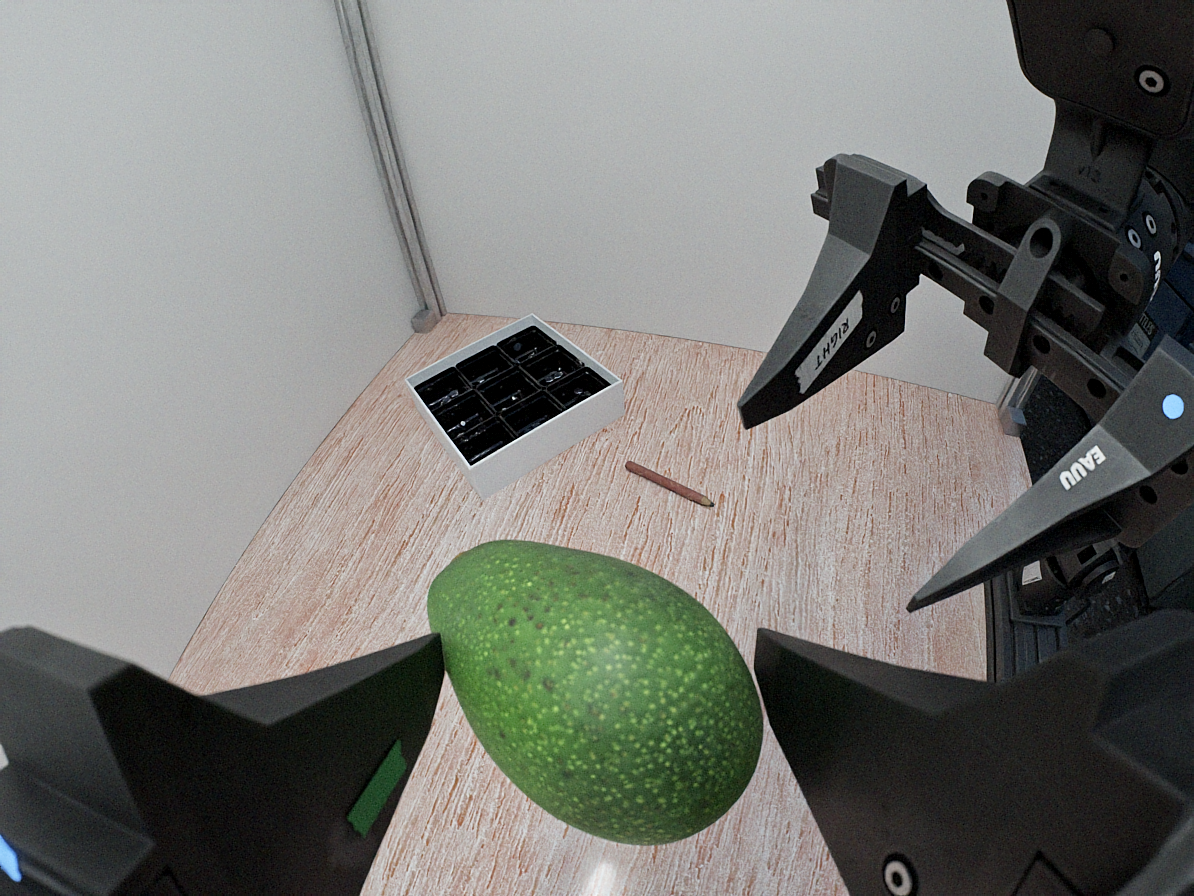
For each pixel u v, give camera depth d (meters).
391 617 0.462
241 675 0.417
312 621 0.461
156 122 0.286
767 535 0.488
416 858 0.307
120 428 0.343
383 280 0.684
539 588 0.095
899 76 0.348
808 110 0.416
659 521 0.512
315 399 0.610
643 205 0.572
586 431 0.589
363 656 0.080
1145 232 0.075
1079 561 0.263
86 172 0.241
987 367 0.541
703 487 0.535
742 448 0.565
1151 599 0.940
